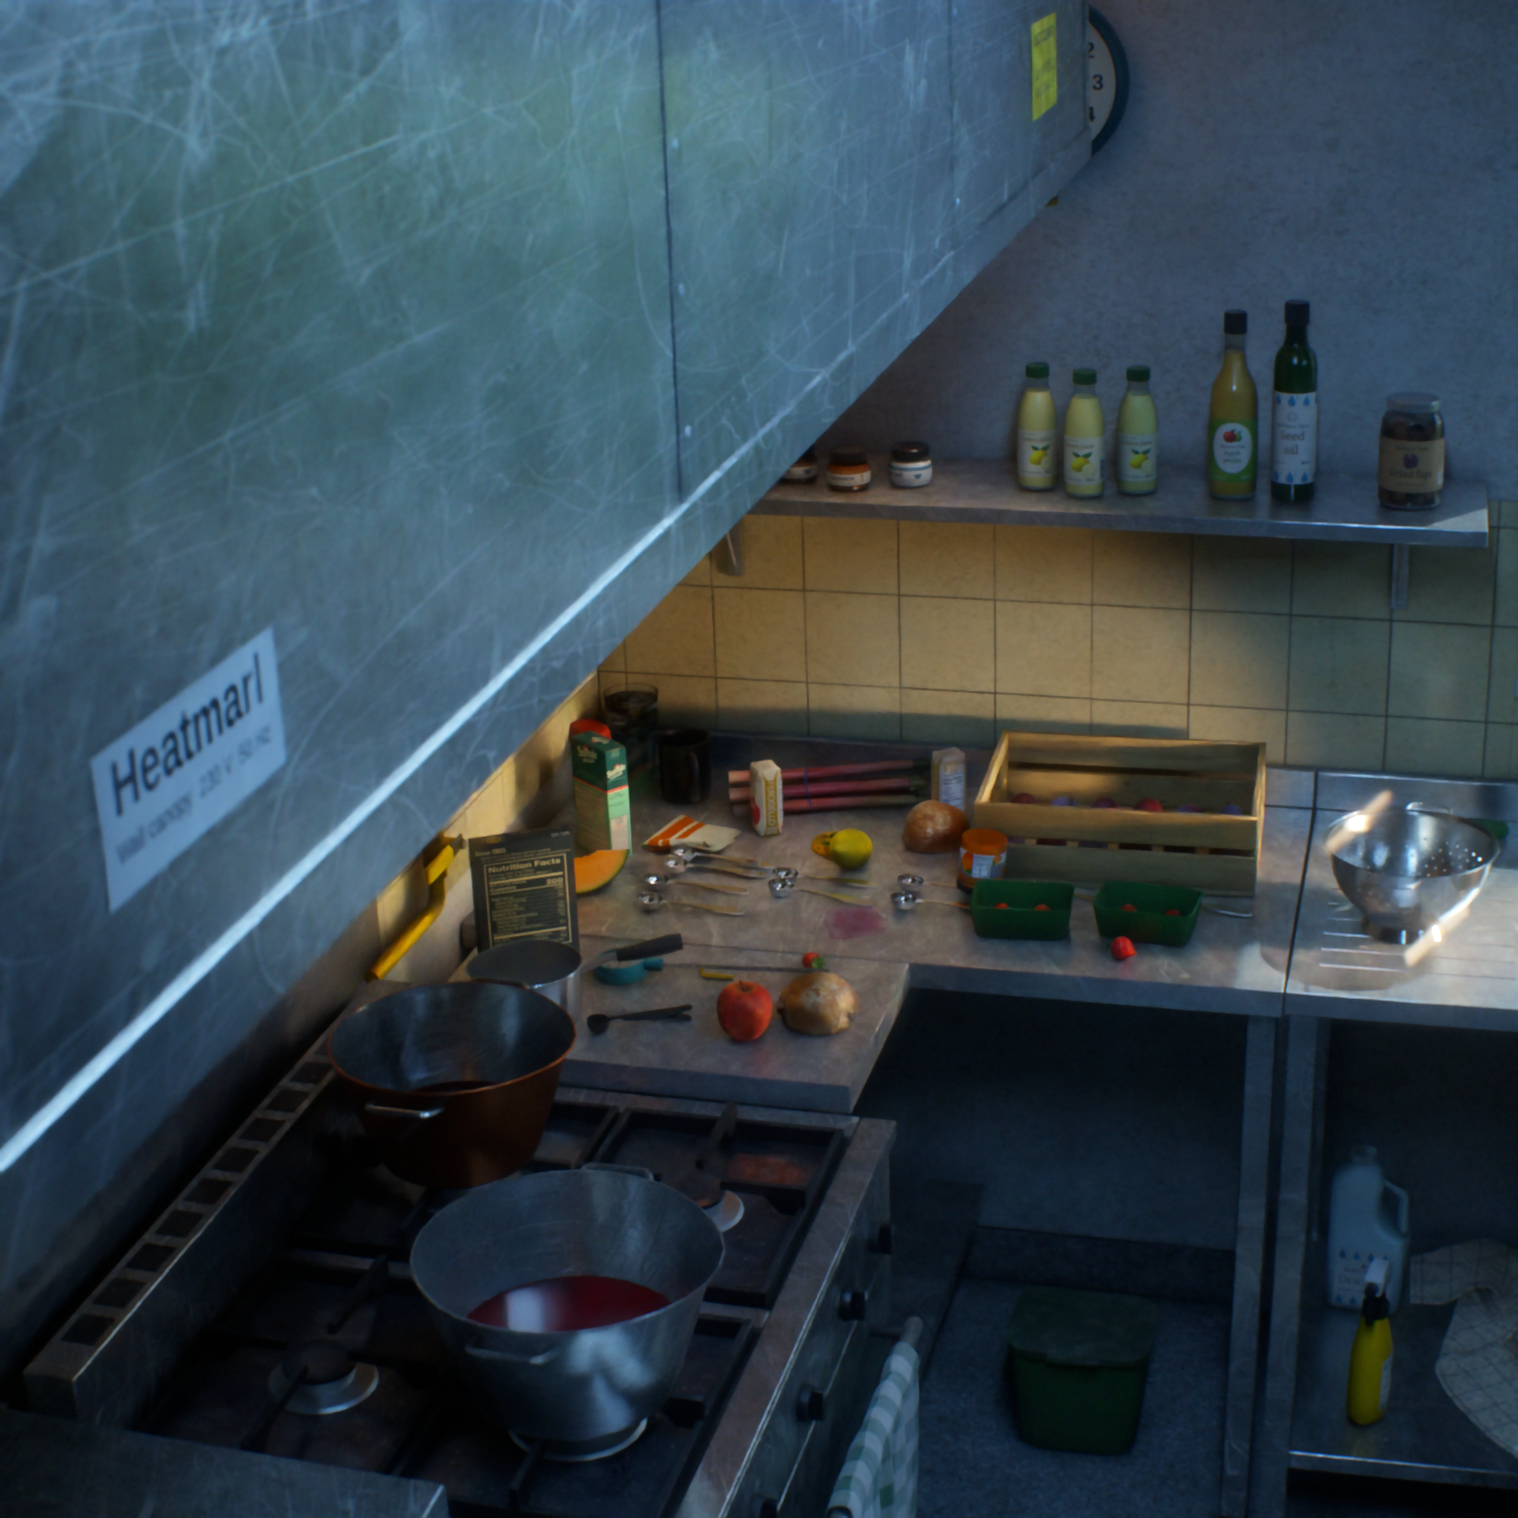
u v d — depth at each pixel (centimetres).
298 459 89.0
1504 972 332.2
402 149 95.8
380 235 94.5
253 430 85.5
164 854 81.2
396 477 97.6
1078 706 393.0
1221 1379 402.5
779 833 386.2
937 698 398.9
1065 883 352.9
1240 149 356.6
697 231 134.0
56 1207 74.8
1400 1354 377.0
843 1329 292.7
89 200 73.7
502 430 108.2
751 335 145.5
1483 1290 389.4
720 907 360.7
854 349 169.3
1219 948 343.1
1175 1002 335.1
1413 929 340.0
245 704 86.2
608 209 119.7
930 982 343.8
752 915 359.3
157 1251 263.7
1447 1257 398.4
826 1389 287.4
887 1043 423.4
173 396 79.8
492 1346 238.6
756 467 146.8
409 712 100.4
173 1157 279.1
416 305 98.3
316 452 90.4
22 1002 73.1
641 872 374.8
